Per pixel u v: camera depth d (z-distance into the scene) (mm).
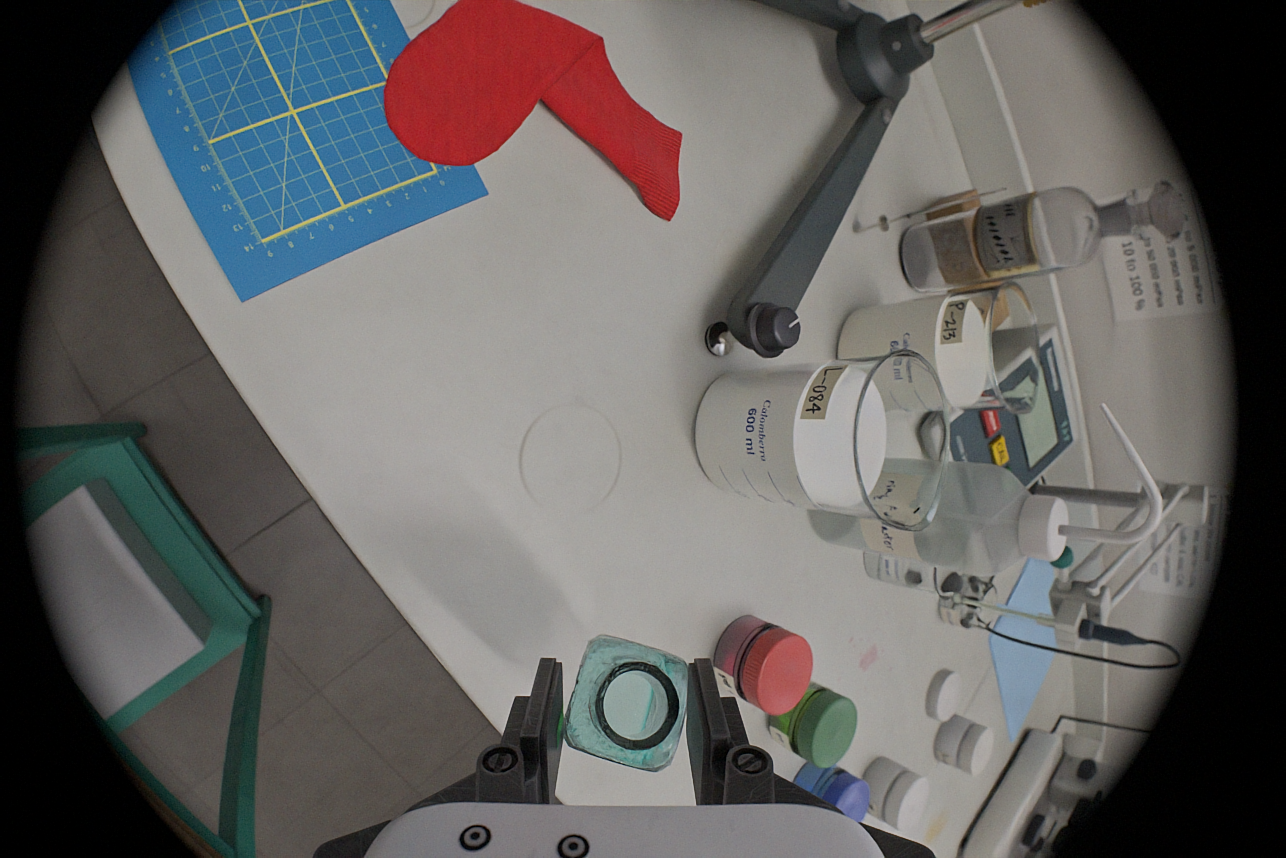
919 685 521
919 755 530
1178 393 538
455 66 265
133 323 838
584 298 311
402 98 250
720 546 369
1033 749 671
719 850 89
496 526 283
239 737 502
